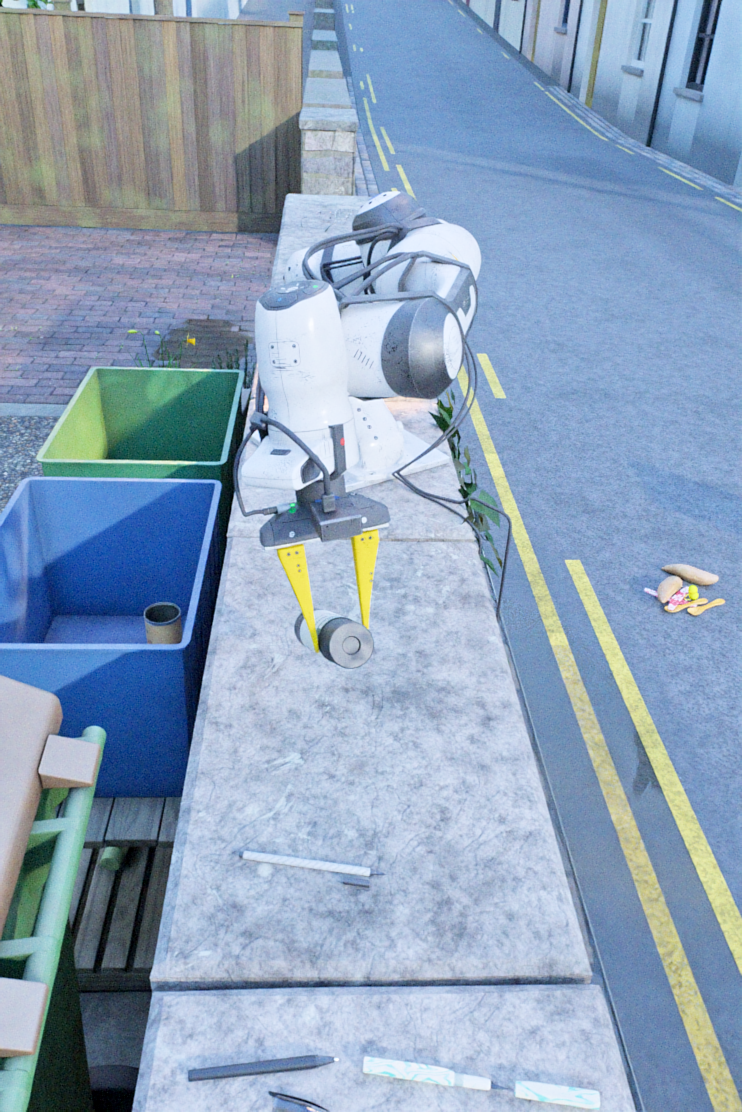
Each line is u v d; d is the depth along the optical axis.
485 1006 0.805
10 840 0.867
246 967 0.831
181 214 7.217
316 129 6.393
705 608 3.021
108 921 1.923
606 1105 0.737
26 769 0.941
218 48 6.607
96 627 1.943
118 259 6.489
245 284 6.093
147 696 1.421
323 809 0.991
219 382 2.366
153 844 1.482
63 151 6.932
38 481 1.802
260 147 6.982
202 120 6.865
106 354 4.834
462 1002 0.808
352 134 6.419
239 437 2.323
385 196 1.219
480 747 1.086
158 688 1.412
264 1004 0.798
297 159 7.043
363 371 0.895
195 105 6.813
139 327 5.238
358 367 0.895
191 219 7.241
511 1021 0.794
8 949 0.806
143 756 1.494
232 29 6.557
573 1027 0.792
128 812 1.520
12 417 4.102
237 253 6.786
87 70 6.651
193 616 1.433
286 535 0.915
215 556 1.812
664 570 3.218
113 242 6.905
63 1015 1.158
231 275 6.268
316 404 0.850
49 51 6.569
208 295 5.837
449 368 0.885
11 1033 0.723
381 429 1.647
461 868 0.932
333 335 0.839
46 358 4.743
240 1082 0.740
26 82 6.669
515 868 0.935
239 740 1.076
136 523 1.863
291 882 0.909
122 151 6.958
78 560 1.903
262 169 7.080
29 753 0.959
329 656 0.948
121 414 2.399
